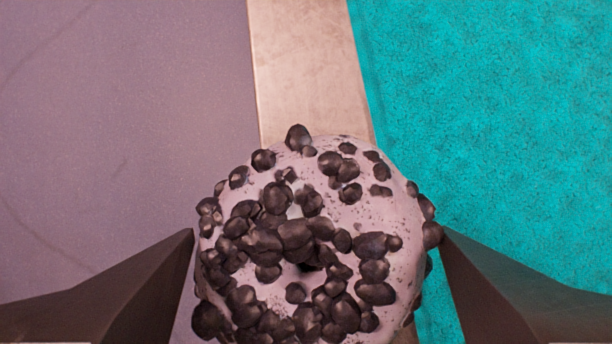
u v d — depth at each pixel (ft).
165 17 3.790
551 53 0.643
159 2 3.793
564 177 0.647
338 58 0.697
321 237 0.383
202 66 3.763
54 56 3.938
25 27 3.964
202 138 3.787
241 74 3.721
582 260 0.648
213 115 3.767
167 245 0.389
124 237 3.914
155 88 3.826
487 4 0.652
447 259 0.401
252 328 0.387
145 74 3.833
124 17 3.839
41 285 4.037
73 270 3.990
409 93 0.671
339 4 0.693
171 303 0.371
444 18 0.660
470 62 0.658
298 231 0.377
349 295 0.385
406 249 0.377
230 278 0.389
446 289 0.674
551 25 0.641
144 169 3.866
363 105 0.694
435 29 0.663
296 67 0.706
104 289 0.304
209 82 3.761
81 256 3.975
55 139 3.966
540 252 0.655
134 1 3.822
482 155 0.660
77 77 3.917
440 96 0.665
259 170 0.387
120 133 3.883
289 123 0.711
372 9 0.674
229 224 0.376
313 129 0.706
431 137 0.669
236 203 0.390
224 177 3.774
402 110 0.673
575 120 0.642
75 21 3.899
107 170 3.912
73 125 3.939
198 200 3.812
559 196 0.648
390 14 0.670
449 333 0.676
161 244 0.391
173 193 3.840
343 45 0.695
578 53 0.638
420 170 0.673
